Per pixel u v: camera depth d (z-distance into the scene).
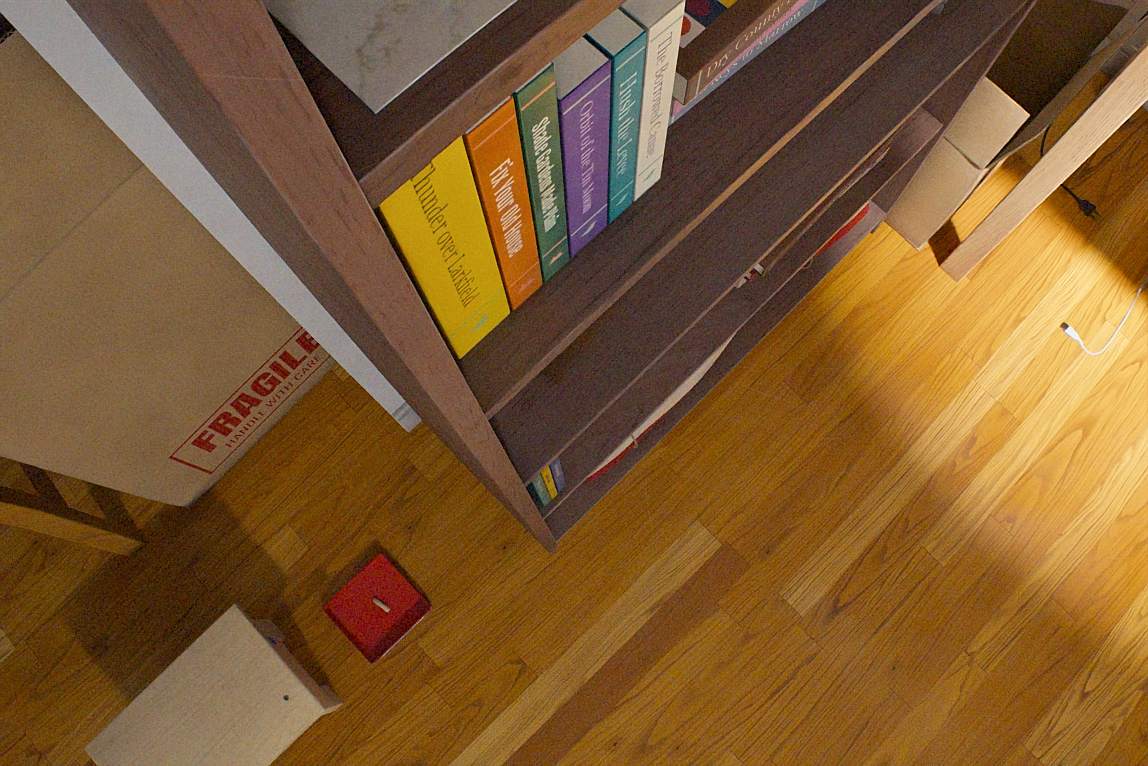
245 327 1.196
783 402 1.510
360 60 0.249
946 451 1.491
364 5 0.254
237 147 0.204
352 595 1.421
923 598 1.429
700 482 1.475
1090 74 1.182
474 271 0.445
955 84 1.147
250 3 0.154
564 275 0.543
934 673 1.399
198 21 0.148
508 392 0.525
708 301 0.847
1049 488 1.476
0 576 1.419
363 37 0.251
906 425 1.502
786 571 1.439
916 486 1.476
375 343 0.449
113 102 0.542
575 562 1.441
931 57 0.919
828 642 1.411
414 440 1.488
